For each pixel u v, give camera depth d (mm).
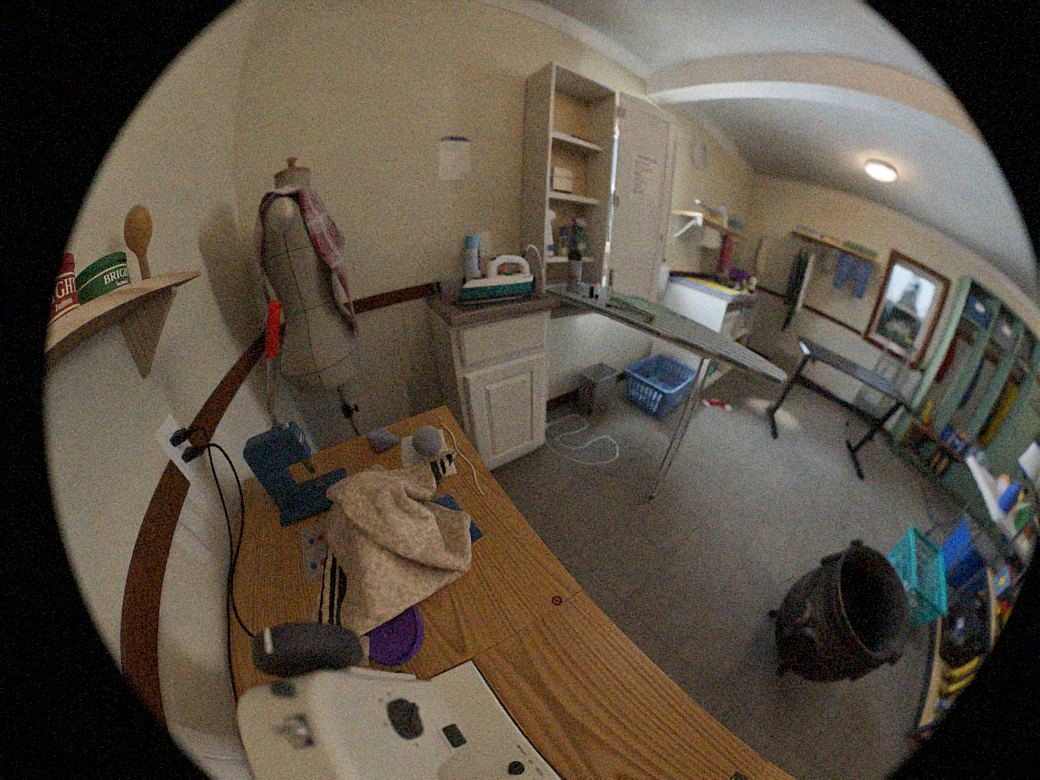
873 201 1073
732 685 524
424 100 579
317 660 85
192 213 190
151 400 138
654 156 1021
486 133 795
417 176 764
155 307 112
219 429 332
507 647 251
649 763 118
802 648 406
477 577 329
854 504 1101
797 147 1084
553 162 1025
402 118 586
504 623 278
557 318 1321
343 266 547
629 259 1335
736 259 2754
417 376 1228
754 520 1155
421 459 501
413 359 1174
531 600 308
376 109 509
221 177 258
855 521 994
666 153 1023
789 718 322
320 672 72
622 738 151
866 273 1411
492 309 879
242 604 182
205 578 154
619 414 1920
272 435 287
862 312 1718
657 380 2260
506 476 1428
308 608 228
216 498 263
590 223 1267
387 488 305
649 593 910
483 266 1154
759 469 1464
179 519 150
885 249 1223
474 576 330
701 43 487
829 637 348
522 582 329
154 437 137
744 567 945
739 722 391
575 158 1066
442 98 607
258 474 281
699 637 721
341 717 55
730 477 1424
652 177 1093
